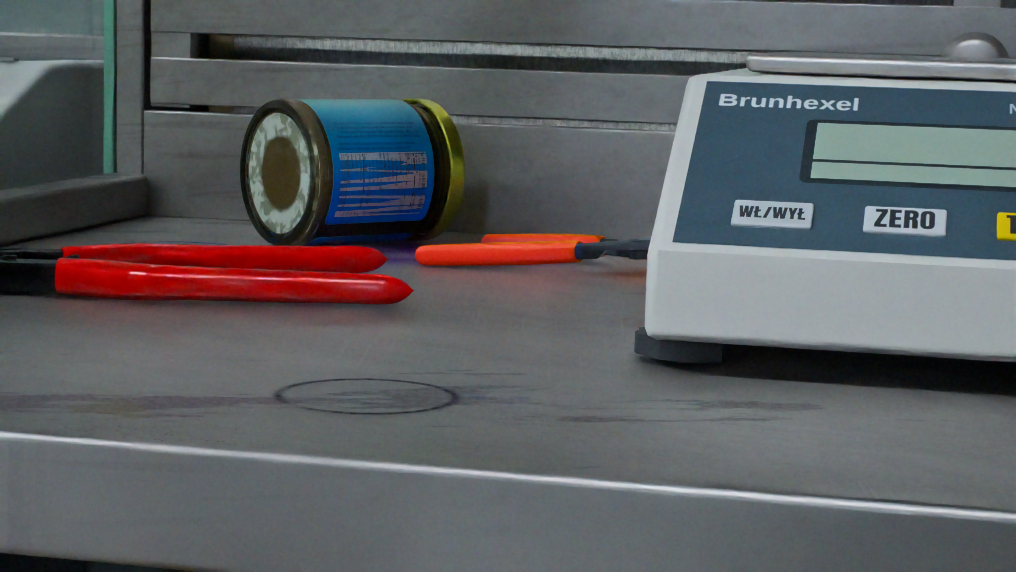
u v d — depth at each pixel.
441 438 0.517
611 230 1.019
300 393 0.573
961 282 0.592
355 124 0.926
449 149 0.953
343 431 0.522
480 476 0.482
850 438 0.532
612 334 0.703
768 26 0.987
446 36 1.025
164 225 1.029
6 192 0.936
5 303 0.735
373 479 0.489
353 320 0.718
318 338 0.675
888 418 0.562
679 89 1.001
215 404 0.553
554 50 1.057
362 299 0.745
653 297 0.615
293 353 0.642
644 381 0.610
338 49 1.084
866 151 0.641
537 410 0.558
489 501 0.482
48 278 0.751
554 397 0.579
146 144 1.071
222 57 1.098
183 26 1.058
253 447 0.499
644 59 1.046
